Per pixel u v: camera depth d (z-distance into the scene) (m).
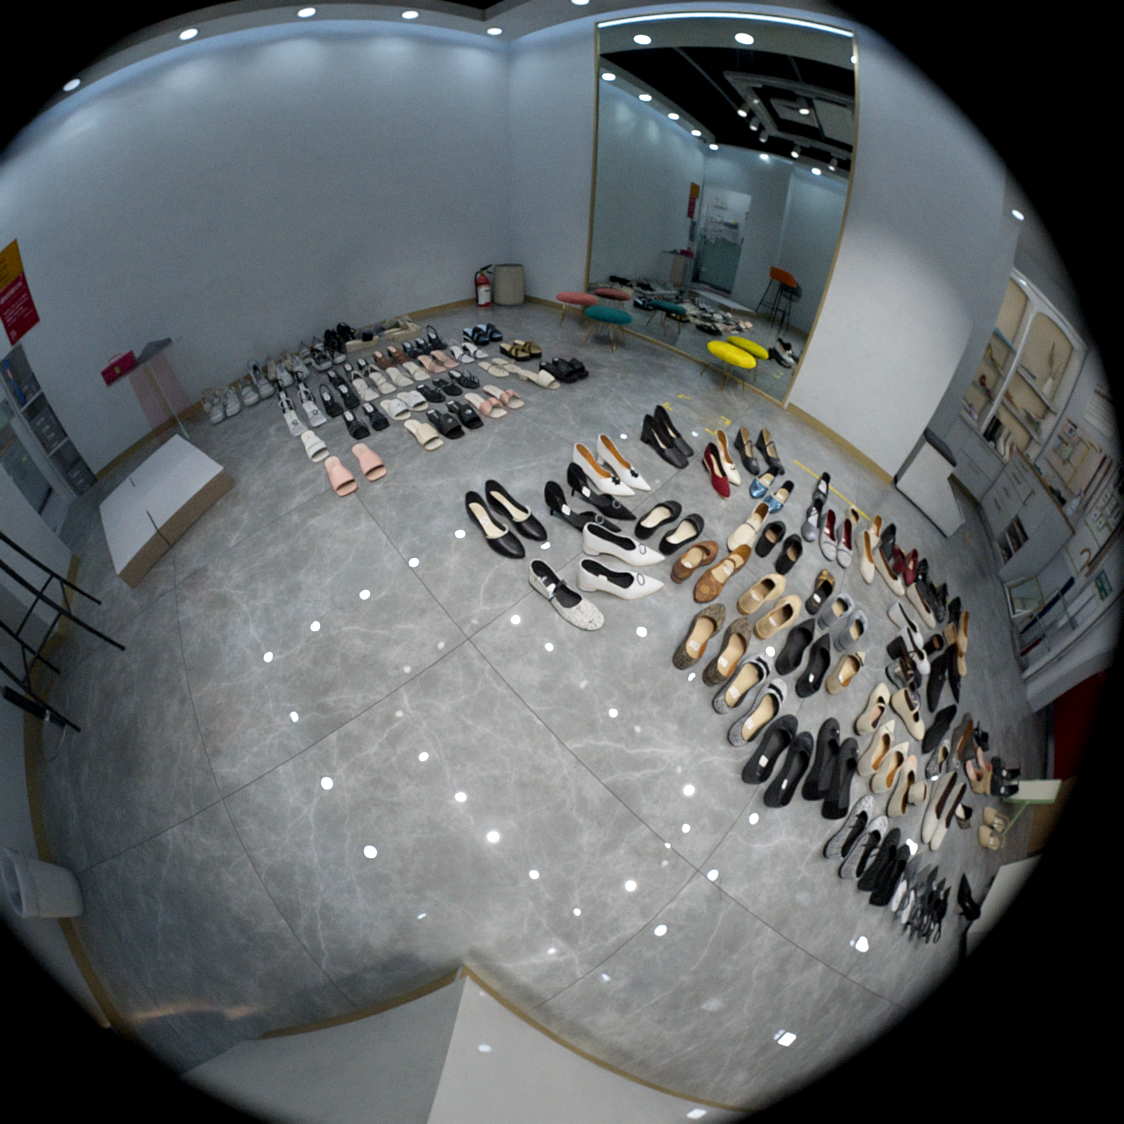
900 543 0.997
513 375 1.779
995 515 0.881
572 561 0.998
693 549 1.008
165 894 0.295
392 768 0.645
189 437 1.622
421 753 0.670
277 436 1.496
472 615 0.894
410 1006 0.226
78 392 1.055
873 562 0.904
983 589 0.726
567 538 1.052
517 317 2.556
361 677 0.781
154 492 1.128
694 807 0.555
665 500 1.156
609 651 0.820
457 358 1.935
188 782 0.537
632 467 1.204
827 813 0.438
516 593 0.934
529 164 1.898
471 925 0.419
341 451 1.371
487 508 1.044
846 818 0.420
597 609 0.868
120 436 1.476
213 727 0.651
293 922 0.367
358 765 0.643
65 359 0.859
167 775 0.531
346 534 1.075
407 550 1.031
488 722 0.718
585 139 1.448
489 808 0.594
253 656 0.796
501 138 1.761
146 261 0.969
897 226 0.473
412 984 0.305
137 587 0.917
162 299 1.219
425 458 1.313
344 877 0.469
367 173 1.522
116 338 1.110
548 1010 0.261
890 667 0.633
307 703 0.728
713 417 1.554
